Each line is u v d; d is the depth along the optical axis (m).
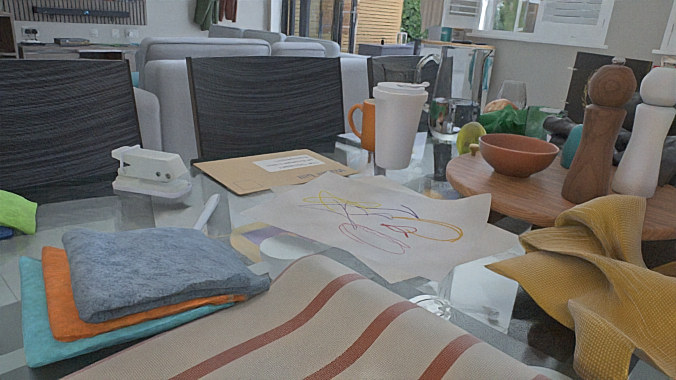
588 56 1.401
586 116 0.634
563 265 0.501
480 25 4.792
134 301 0.374
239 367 0.358
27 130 0.882
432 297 0.478
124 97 0.963
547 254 0.527
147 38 2.325
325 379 0.354
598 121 0.619
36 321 0.373
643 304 0.437
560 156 0.888
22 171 0.883
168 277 0.405
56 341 0.360
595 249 0.554
